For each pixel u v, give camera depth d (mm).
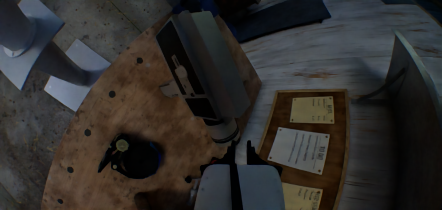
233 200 97
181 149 410
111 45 842
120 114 282
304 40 785
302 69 658
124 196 264
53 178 129
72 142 187
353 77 415
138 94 316
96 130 235
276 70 794
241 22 1821
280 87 692
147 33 321
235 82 187
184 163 416
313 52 669
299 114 517
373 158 219
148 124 336
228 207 95
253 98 717
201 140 468
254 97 725
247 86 624
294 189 350
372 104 301
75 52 617
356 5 573
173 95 307
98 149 235
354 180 234
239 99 192
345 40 535
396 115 191
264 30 1145
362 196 183
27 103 324
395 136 180
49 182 116
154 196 330
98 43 757
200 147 465
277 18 1155
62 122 569
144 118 328
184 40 163
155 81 349
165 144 371
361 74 387
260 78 847
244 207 94
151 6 1047
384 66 299
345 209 199
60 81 548
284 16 1091
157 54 349
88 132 220
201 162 468
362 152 260
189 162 431
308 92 548
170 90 302
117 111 276
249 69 688
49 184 115
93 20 685
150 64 336
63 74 343
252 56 1087
